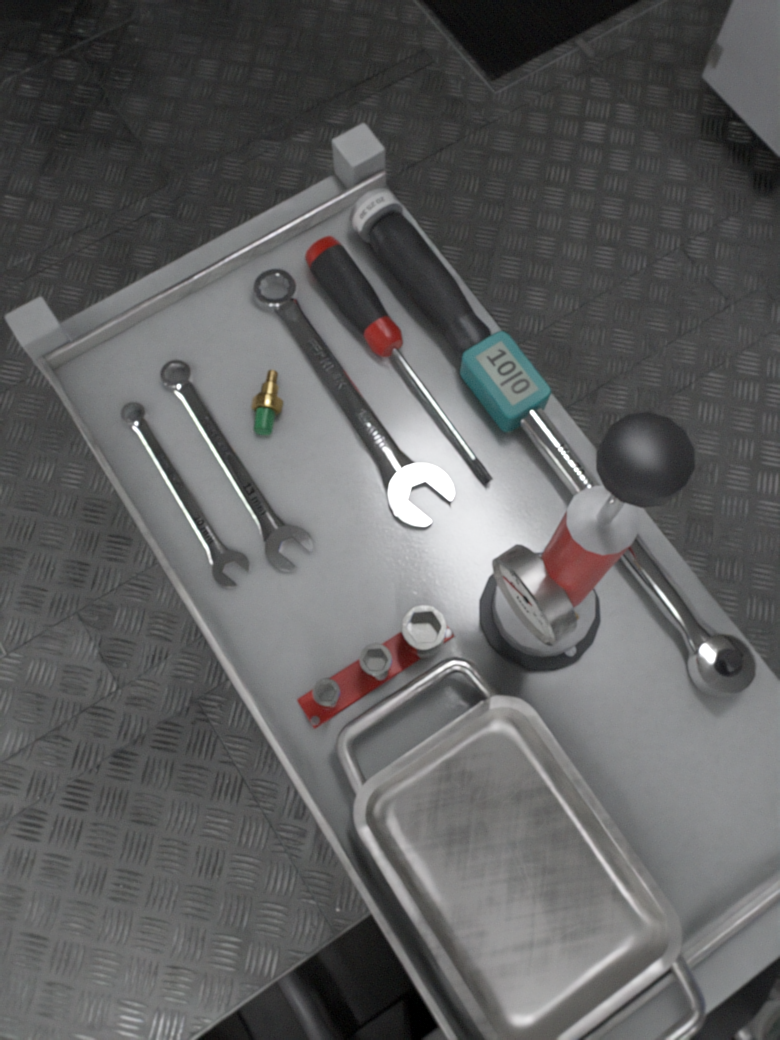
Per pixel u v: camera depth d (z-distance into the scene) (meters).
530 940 0.553
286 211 0.722
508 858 0.568
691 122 1.981
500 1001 0.543
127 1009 1.449
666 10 2.078
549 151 1.959
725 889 0.566
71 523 1.702
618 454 0.353
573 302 1.844
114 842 1.527
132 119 1.990
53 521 1.704
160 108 1.998
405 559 0.632
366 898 0.551
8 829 1.534
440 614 0.584
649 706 0.601
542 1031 0.530
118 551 1.685
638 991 0.520
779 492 1.715
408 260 0.668
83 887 1.505
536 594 0.492
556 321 1.834
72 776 1.560
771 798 0.582
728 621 0.618
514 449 0.658
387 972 2.207
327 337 0.687
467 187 1.932
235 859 1.518
